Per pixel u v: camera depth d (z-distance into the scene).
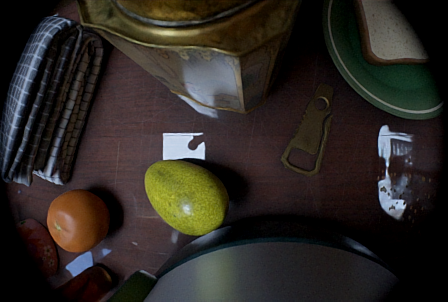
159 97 0.202
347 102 0.179
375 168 0.174
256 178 0.189
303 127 0.179
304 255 0.109
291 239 0.127
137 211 0.204
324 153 0.181
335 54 0.163
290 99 0.186
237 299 0.078
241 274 0.097
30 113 0.152
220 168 0.193
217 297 0.082
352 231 0.176
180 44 0.076
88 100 0.207
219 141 0.194
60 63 0.161
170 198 0.135
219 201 0.136
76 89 0.188
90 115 0.213
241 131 0.191
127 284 0.119
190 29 0.080
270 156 0.187
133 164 0.205
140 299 0.112
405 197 0.170
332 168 0.180
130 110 0.207
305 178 0.183
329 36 0.164
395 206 0.171
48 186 0.221
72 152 0.208
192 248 0.150
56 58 0.160
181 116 0.199
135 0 0.067
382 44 0.154
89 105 0.214
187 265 0.128
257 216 0.188
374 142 0.175
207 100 0.168
